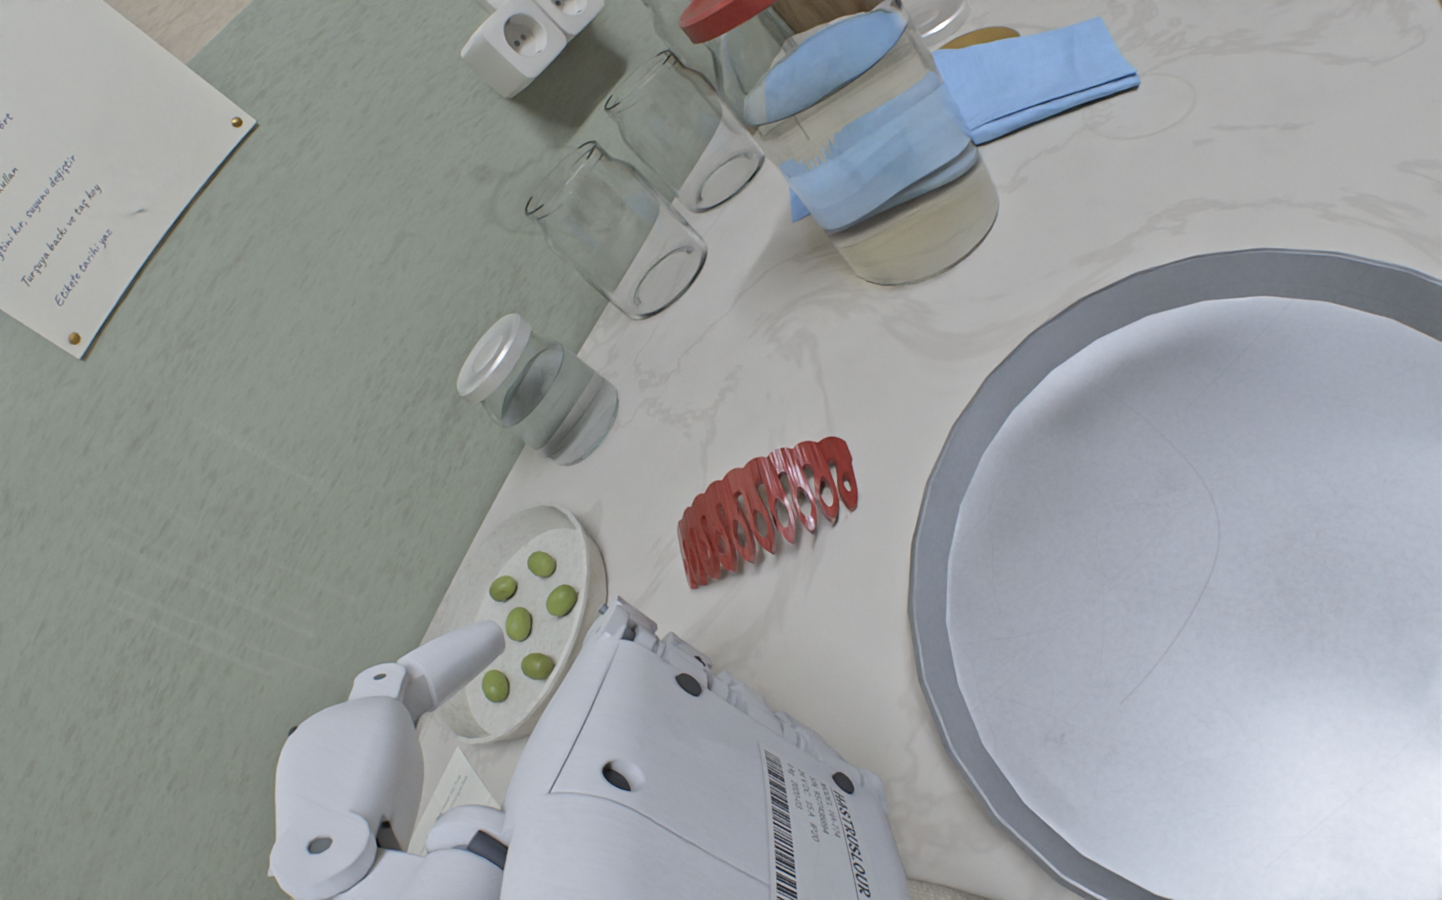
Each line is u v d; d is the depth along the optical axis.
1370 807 0.096
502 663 0.374
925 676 0.186
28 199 0.254
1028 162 0.300
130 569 0.324
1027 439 0.224
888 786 0.193
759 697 0.164
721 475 0.336
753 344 0.379
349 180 0.401
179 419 0.342
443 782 0.354
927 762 0.189
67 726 0.291
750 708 0.121
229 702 0.373
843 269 0.360
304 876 0.060
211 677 0.364
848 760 0.208
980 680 0.190
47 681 0.284
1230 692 0.135
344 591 0.433
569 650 0.305
